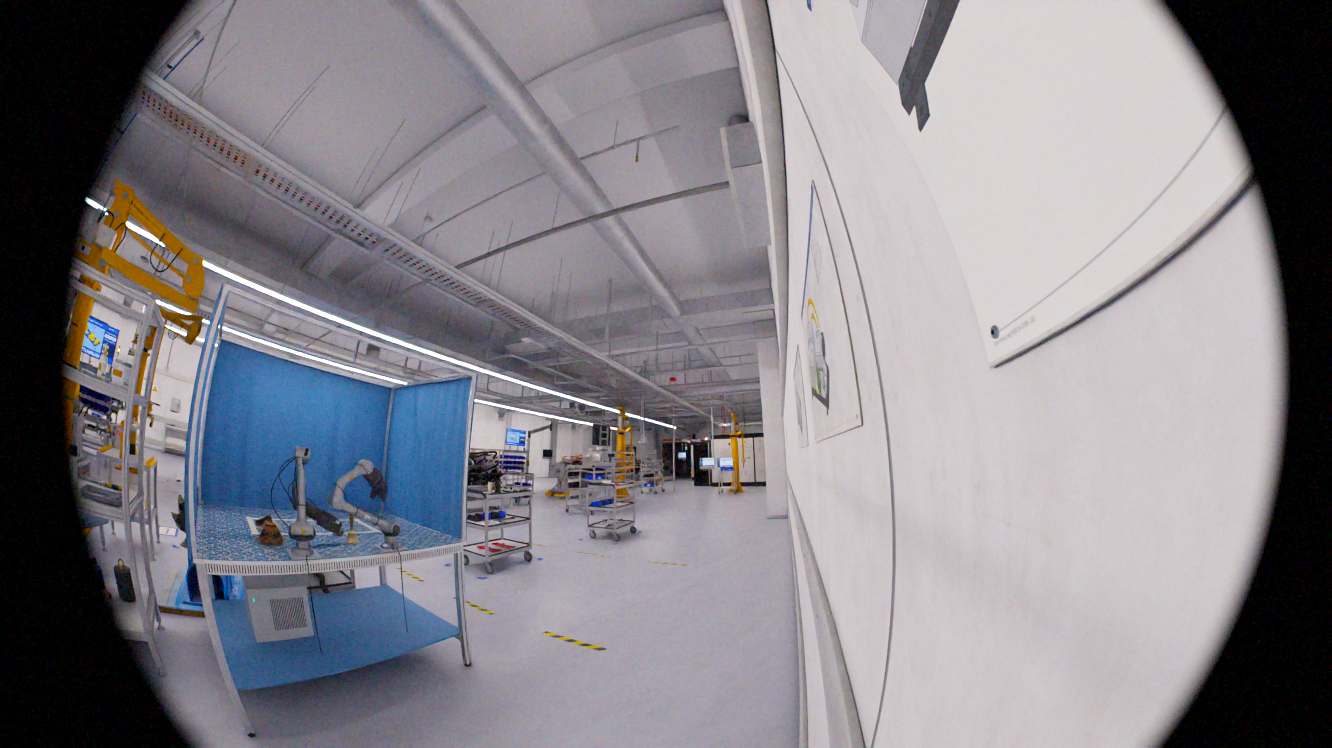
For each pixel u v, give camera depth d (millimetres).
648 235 4603
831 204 418
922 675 158
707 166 3377
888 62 141
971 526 140
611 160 3259
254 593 642
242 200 2136
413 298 5900
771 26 458
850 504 486
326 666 702
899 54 124
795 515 2306
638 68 2022
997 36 53
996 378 122
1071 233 60
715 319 5695
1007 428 114
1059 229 65
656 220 4287
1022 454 102
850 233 354
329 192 1680
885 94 163
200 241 1763
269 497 1159
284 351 6407
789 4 295
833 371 570
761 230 2700
